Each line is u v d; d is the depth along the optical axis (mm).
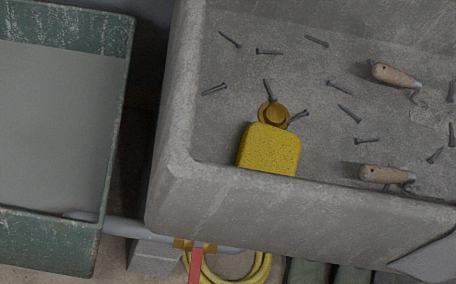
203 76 1311
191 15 1062
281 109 1269
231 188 969
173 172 975
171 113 1023
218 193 996
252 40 1342
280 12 1332
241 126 1272
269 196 970
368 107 1288
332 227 1040
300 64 1322
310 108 1286
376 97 1296
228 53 1330
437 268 1070
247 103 1290
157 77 1770
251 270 1784
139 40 1624
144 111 1955
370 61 1313
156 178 1107
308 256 1200
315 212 994
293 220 1043
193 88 1017
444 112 1280
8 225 1399
